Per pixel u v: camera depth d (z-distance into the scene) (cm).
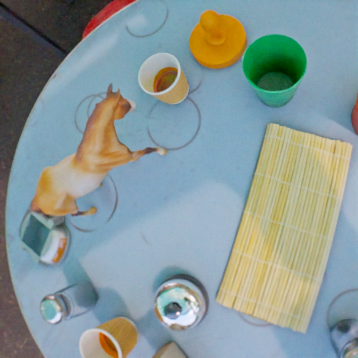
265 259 31.4
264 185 34.2
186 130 40.4
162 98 38.4
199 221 35.4
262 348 27.7
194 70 43.6
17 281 37.2
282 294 29.2
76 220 39.0
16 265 38.3
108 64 48.0
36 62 155.7
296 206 32.8
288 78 39.2
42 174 29.0
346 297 27.9
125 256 35.6
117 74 46.7
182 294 29.4
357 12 40.9
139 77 37.7
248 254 31.7
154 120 42.1
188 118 41.0
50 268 37.0
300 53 32.0
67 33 157.5
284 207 33.1
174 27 47.5
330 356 25.5
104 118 27.3
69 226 38.9
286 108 38.2
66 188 28.3
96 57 49.2
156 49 46.7
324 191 32.5
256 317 29.1
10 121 144.8
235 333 29.1
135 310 32.5
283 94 31.2
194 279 32.2
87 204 39.6
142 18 49.9
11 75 157.9
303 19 42.5
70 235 38.3
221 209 35.4
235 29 42.5
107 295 34.0
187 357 28.9
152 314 31.9
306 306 27.8
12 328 100.6
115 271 35.1
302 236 31.2
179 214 36.3
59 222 38.4
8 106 149.3
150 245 35.5
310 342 26.8
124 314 32.6
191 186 37.3
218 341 29.1
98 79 47.3
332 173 33.0
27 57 159.5
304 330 26.7
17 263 38.4
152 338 30.7
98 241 37.2
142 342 30.6
